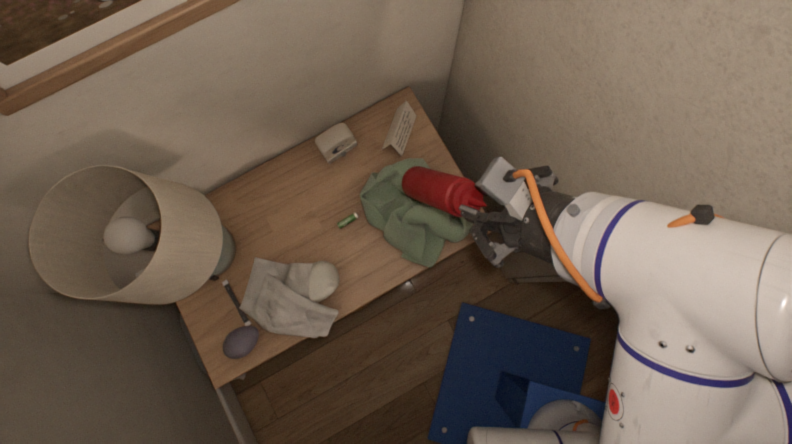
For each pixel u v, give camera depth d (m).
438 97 1.279
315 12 0.663
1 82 0.486
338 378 1.699
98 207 0.775
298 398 1.687
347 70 0.869
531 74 0.760
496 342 1.703
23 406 0.886
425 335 1.723
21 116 0.553
